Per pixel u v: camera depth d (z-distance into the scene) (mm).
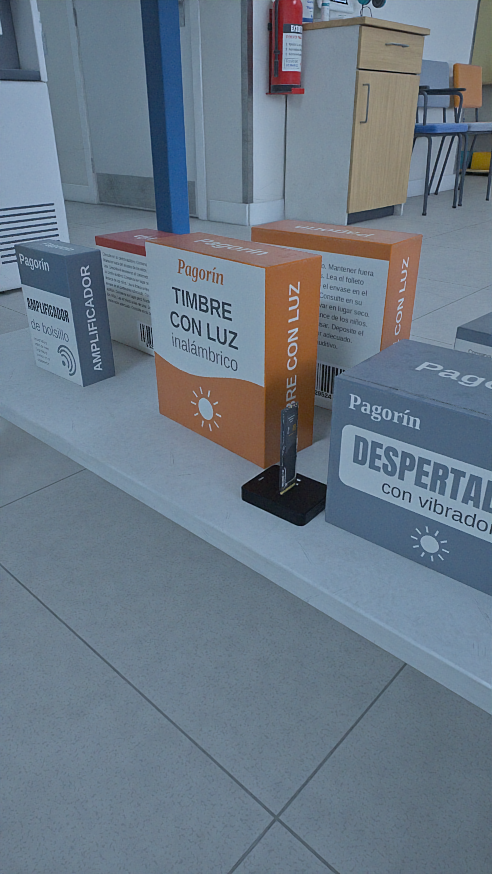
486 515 393
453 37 4115
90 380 744
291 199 3311
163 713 585
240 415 564
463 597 414
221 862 468
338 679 620
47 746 555
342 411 437
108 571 769
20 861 469
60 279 686
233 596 728
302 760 542
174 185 1040
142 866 466
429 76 3874
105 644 663
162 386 649
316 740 559
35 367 800
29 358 830
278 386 537
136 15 3231
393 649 394
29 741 560
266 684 615
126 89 3481
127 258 799
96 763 540
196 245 558
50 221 2007
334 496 474
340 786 521
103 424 650
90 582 751
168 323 601
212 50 2976
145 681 619
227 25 2866
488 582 411
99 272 705
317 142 3078
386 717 580
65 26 3645
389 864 466
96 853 474
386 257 567
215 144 3175
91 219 3445
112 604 717
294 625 686
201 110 3142
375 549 460
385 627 392
